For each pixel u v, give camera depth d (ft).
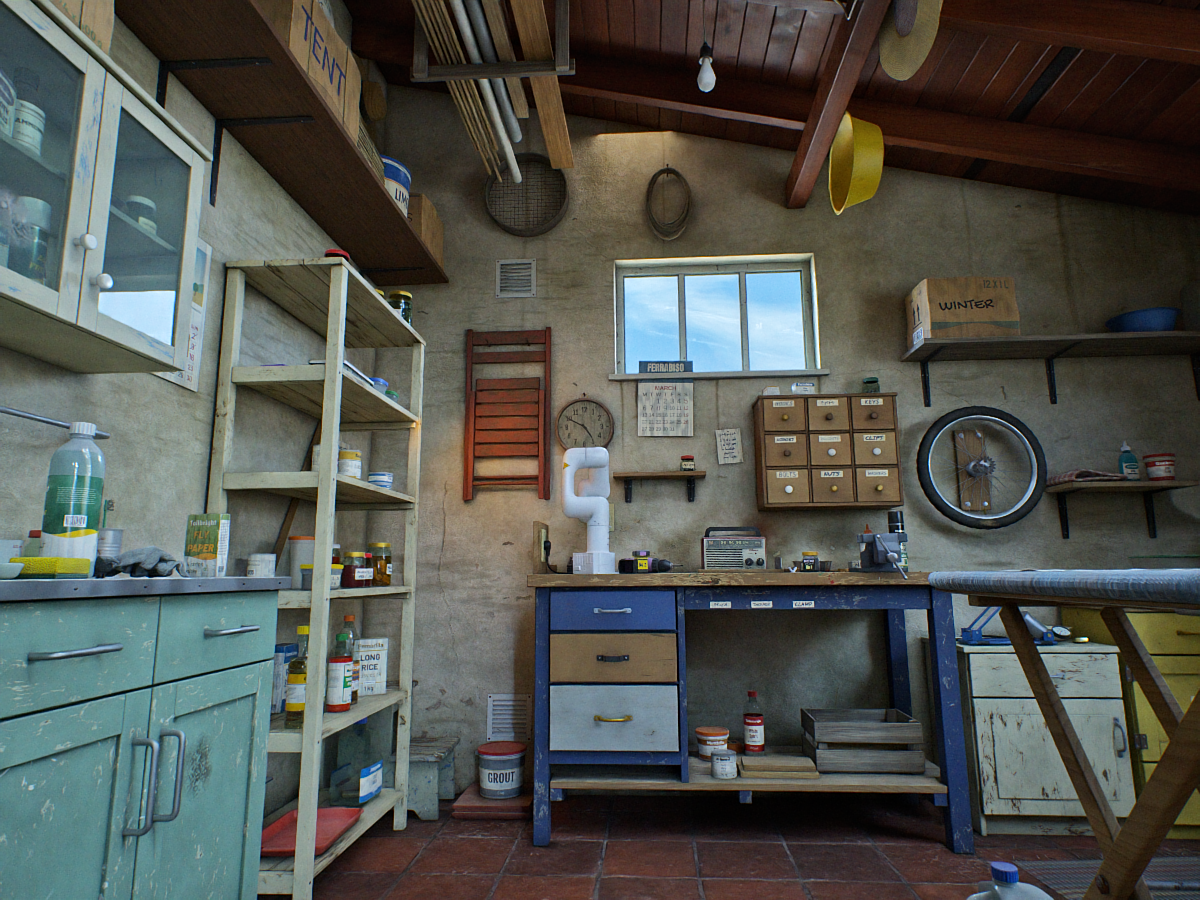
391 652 10.024
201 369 6.599
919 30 6.696
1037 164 9.283
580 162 11.088
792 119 9.498
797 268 10.905
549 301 10.742
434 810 8.620
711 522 10.041
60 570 3.501
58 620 3.219
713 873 7.024
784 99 9.553
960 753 7.633
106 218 4.441
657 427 10.272
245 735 4.705
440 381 10.642
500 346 10.673
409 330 8.775
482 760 9.002
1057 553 9.678
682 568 9.961
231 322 6.880
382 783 8.688
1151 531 9.635
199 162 5.372
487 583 10.099
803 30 8.587
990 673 8.194
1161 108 8.563
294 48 6.390
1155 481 9.116
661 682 7.954
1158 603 2.359
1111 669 8.121
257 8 5.583
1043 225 10.449
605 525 8.603
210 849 4.322
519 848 7.704
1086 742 8.000
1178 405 9.901
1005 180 10.477
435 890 6.700
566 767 8.412
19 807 3.041
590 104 10.883
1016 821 8.040
